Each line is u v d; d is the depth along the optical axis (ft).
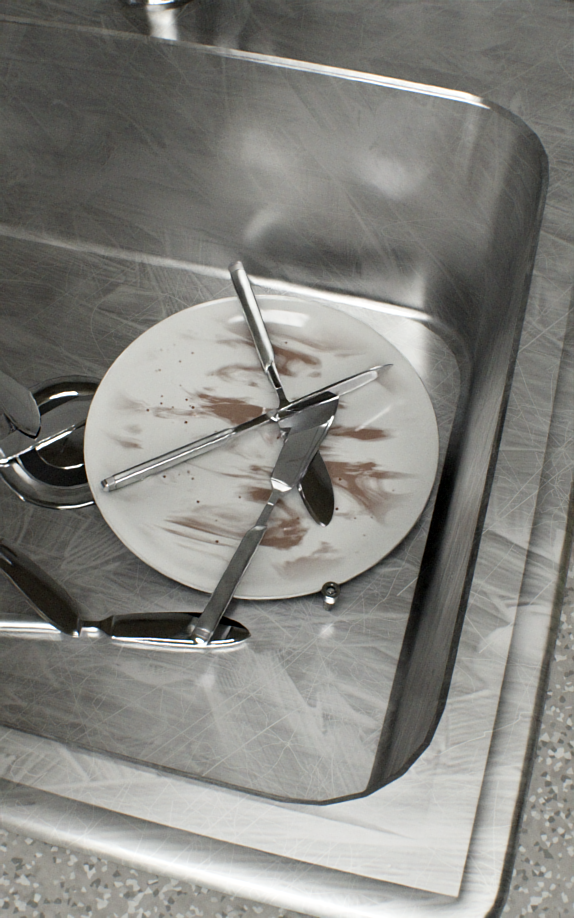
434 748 1.467
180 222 2.480
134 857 1.386
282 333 2.440
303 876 1.377
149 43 2.129
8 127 2.377
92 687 2.088
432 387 2.423
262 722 2.062
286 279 2.537
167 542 2.194
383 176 2.249
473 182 2.194
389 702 2.083
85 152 2.385
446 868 1.389
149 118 2.273
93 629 2.132
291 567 2.174
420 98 2.083
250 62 2.111
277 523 2.238
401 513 2.215
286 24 2.145
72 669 2.104
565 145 1.999
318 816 1.420
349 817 1.421
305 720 2.065
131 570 2.206
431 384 2.427
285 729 2.056
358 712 2.074
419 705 1.733
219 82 2.164
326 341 2.429
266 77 2.129
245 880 1.373
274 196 2.359
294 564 2.179
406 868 1.388
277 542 2.213
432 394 2.415
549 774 1.457
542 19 2.172
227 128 2.248
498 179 2.147
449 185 2.224
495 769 1.449
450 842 1.405
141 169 2.386
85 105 2.284
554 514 1.631
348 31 2.138
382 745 2.041
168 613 2.151
